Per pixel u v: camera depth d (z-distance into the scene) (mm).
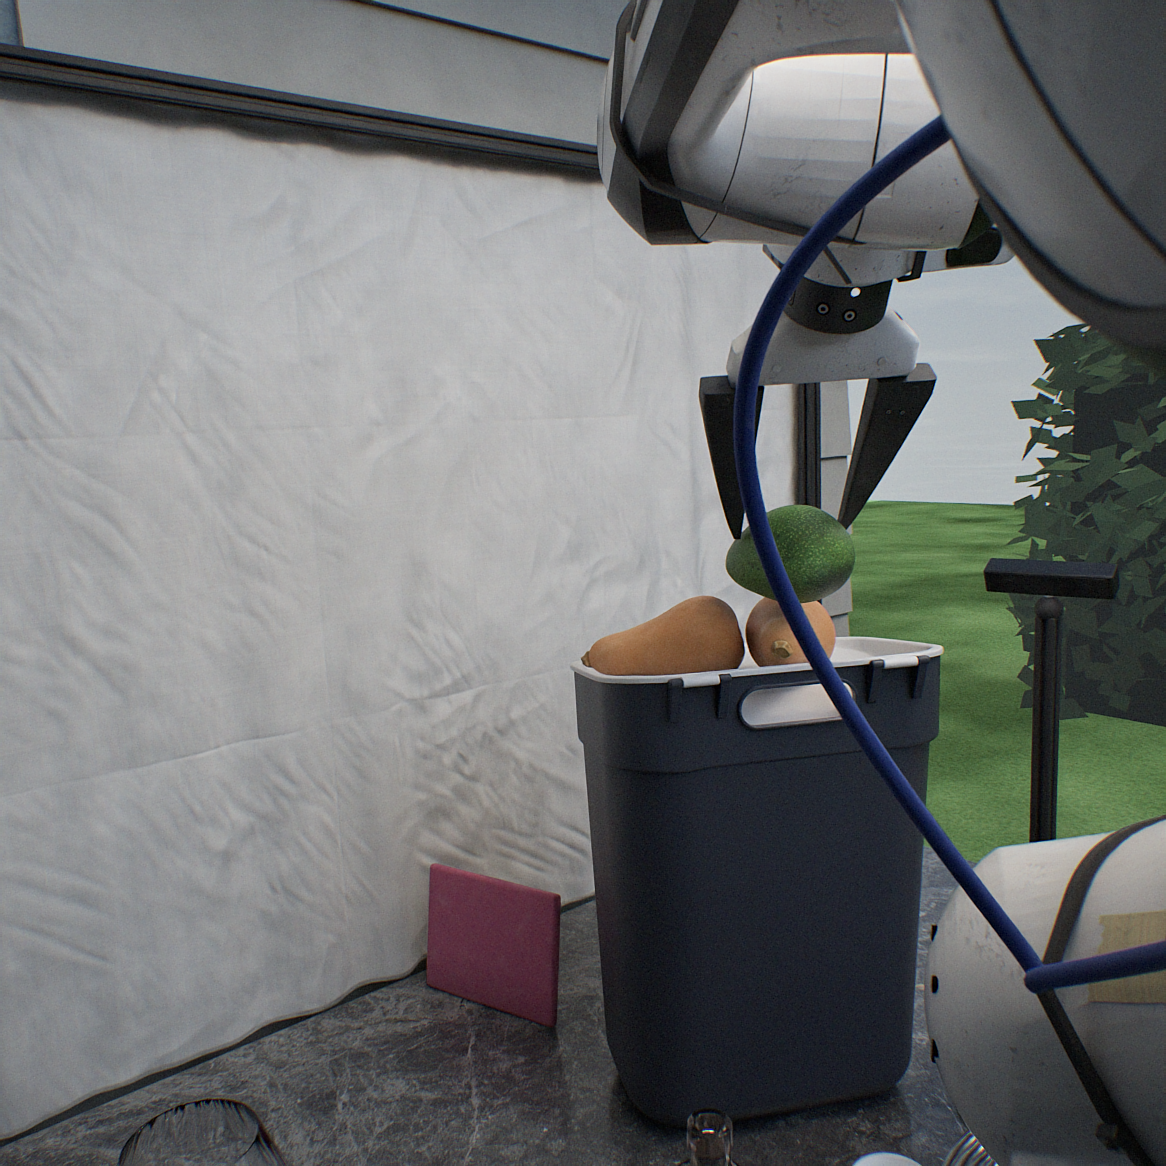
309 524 935
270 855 935
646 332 1159
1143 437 4351
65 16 805
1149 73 66
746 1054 758
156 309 829
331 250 916
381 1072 874
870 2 250
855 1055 778
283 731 925
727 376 643
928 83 95
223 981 913
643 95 362
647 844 722
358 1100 839
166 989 884
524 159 1012
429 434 995
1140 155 71
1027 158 82
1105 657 4773
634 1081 778
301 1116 823
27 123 760
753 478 262
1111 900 272
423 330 980
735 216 427
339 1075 873
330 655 959
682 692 690
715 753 701
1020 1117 279
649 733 697
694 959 734
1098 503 4523
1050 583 1055
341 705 970
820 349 609
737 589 1285
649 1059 762
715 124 375
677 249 1168
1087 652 4734
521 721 1103
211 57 876
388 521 987
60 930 831
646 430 1171
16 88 753
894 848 748
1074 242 86
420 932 1053
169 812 870
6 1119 811
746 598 1296
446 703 1036
